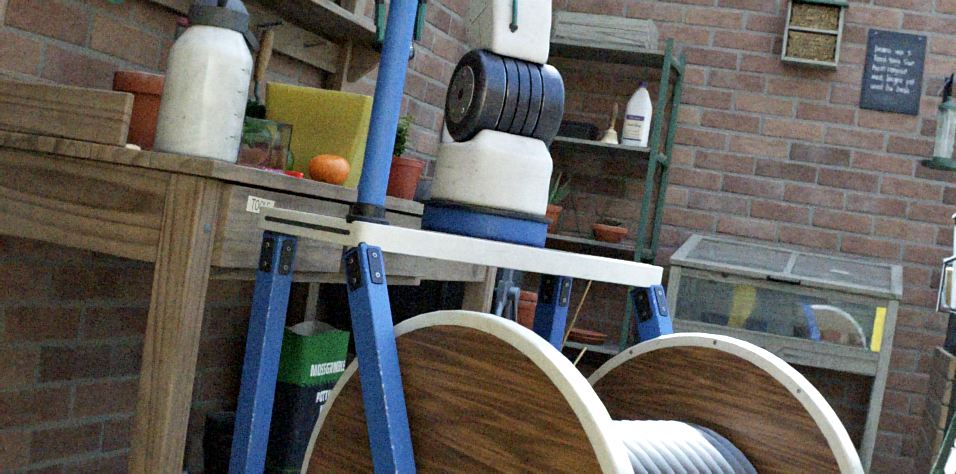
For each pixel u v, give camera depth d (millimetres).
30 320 1957
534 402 1147
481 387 1208
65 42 1935
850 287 3608
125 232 1546
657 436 1381
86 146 1555
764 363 1430
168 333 1511
